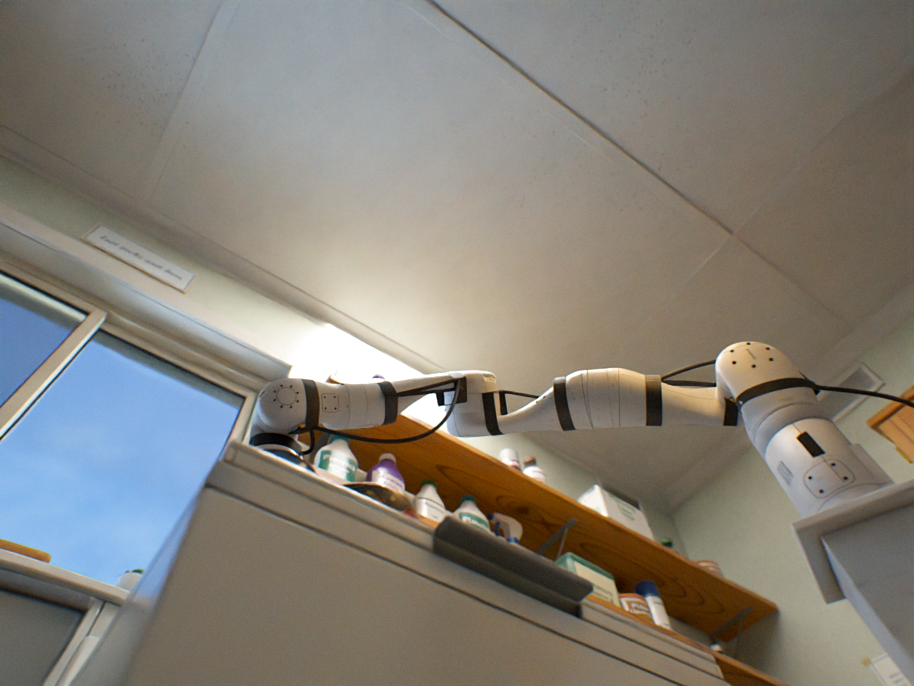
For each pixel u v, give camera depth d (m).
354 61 1.724
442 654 0.486
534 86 1.765
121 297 1.681
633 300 2.140
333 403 0.900
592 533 1.808
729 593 1.968
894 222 2.020
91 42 1.681
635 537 1.821
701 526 2.449
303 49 1.705
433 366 2.250
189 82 1.733
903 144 1.891
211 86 1.746
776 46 1.736
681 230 2.012
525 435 2.371
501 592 0.578
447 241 2.006
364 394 0.927
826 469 0.687
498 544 0.592
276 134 1.819
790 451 0.733
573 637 0.591
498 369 2.275
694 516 2.502
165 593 0.394
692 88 1.787
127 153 1.835
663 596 1.966
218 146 1.832
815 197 1.968
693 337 2.226
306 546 0.485
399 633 0.476
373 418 0.932
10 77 1.723
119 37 1.676
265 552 0.459
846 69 1.774
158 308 1.702
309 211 1.941
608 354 2.254
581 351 2.244
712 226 2.001
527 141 1.850
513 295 2.116
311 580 0.465
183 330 1.740
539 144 1.855
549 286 2.102
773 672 1.945
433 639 0.491
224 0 1.632
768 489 2.276
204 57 1.701
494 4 1.662
